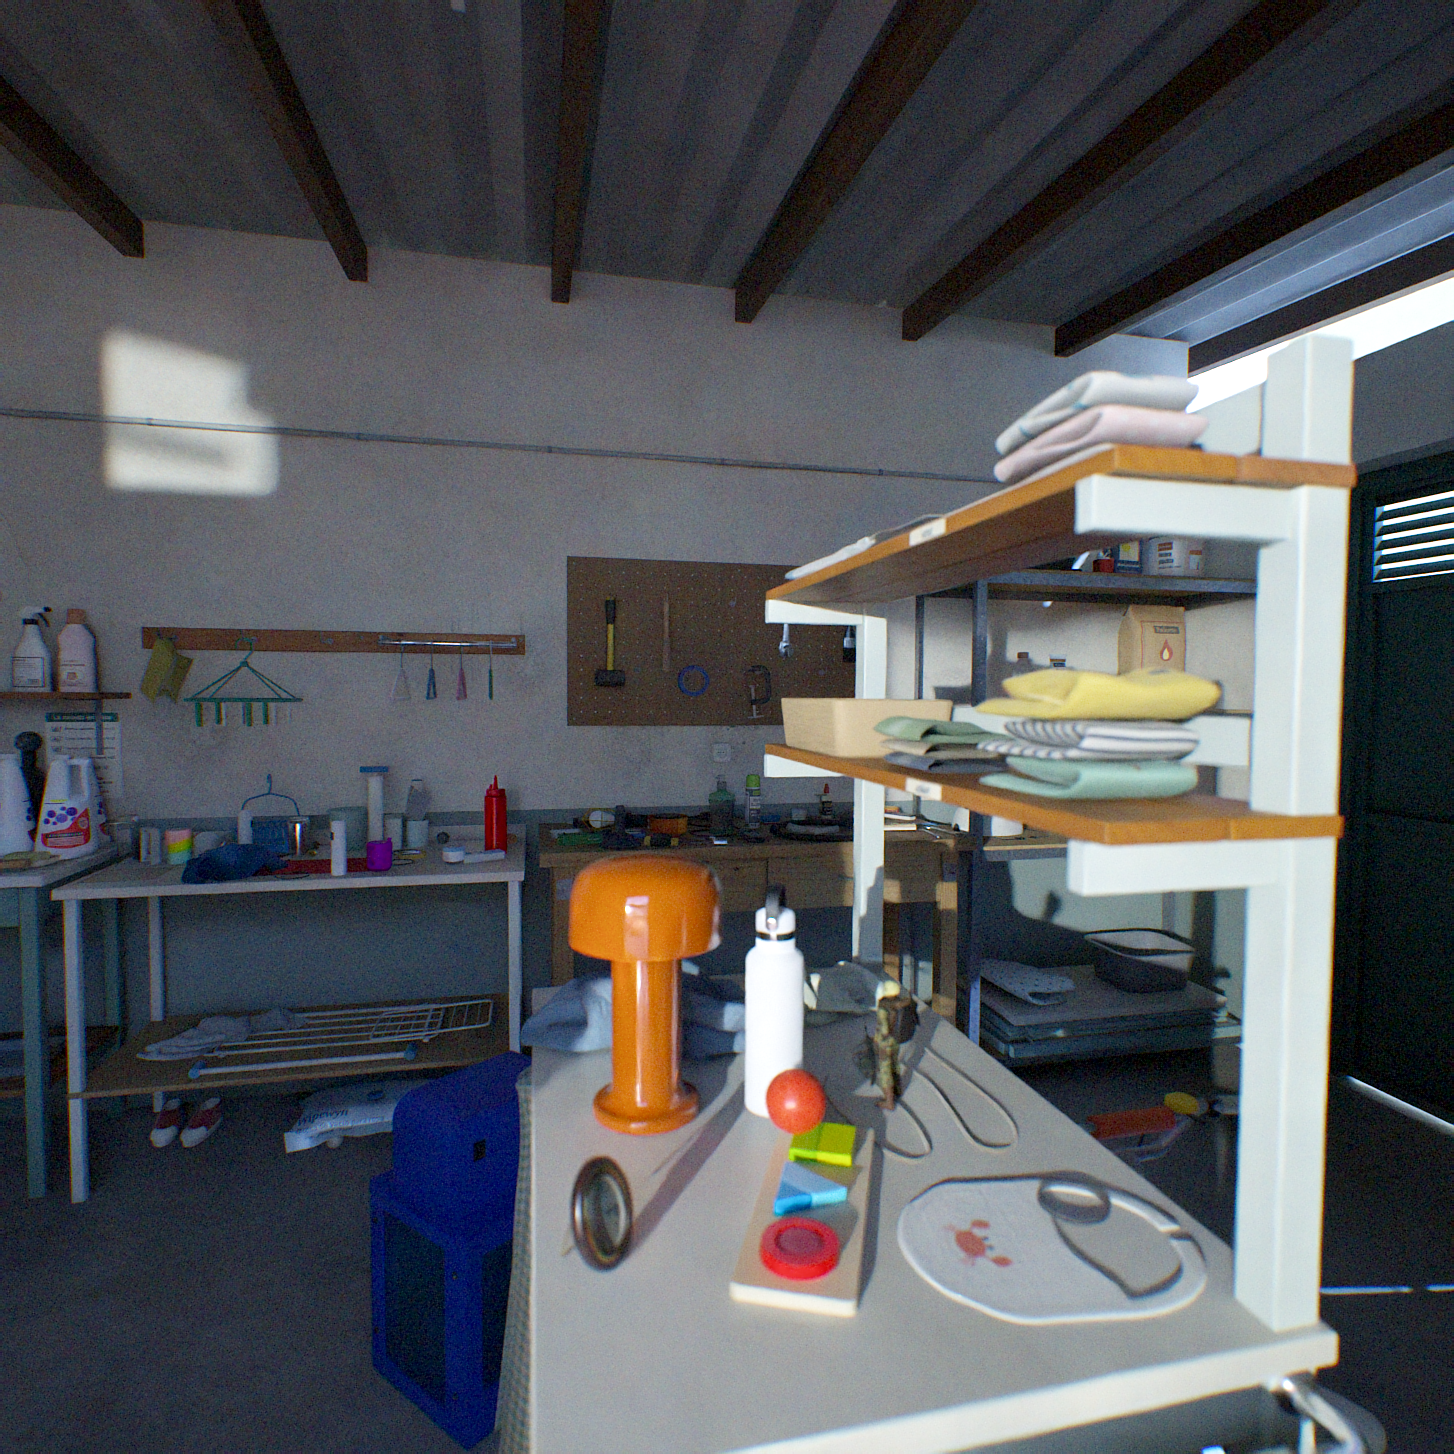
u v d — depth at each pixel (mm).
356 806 2930
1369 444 2861
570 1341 704
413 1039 2660
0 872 2305
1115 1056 3307
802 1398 649
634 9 1805
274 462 2867
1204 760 830
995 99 2042
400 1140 1669
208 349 2807
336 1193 2375
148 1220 2249
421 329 2953
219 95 2097
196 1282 2016
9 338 2681
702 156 2382
